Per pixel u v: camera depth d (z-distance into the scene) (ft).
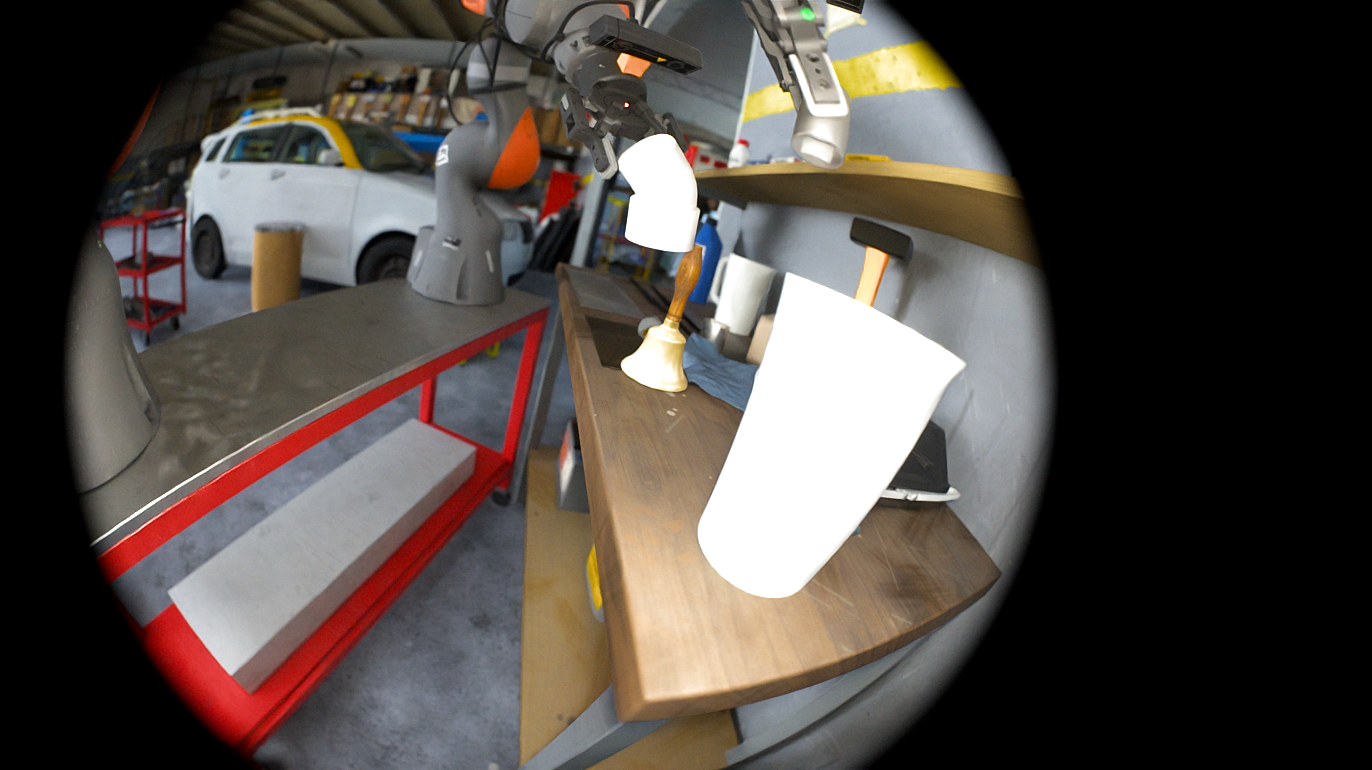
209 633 1.279
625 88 1.143
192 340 1.509
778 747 1.353
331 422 1.495
